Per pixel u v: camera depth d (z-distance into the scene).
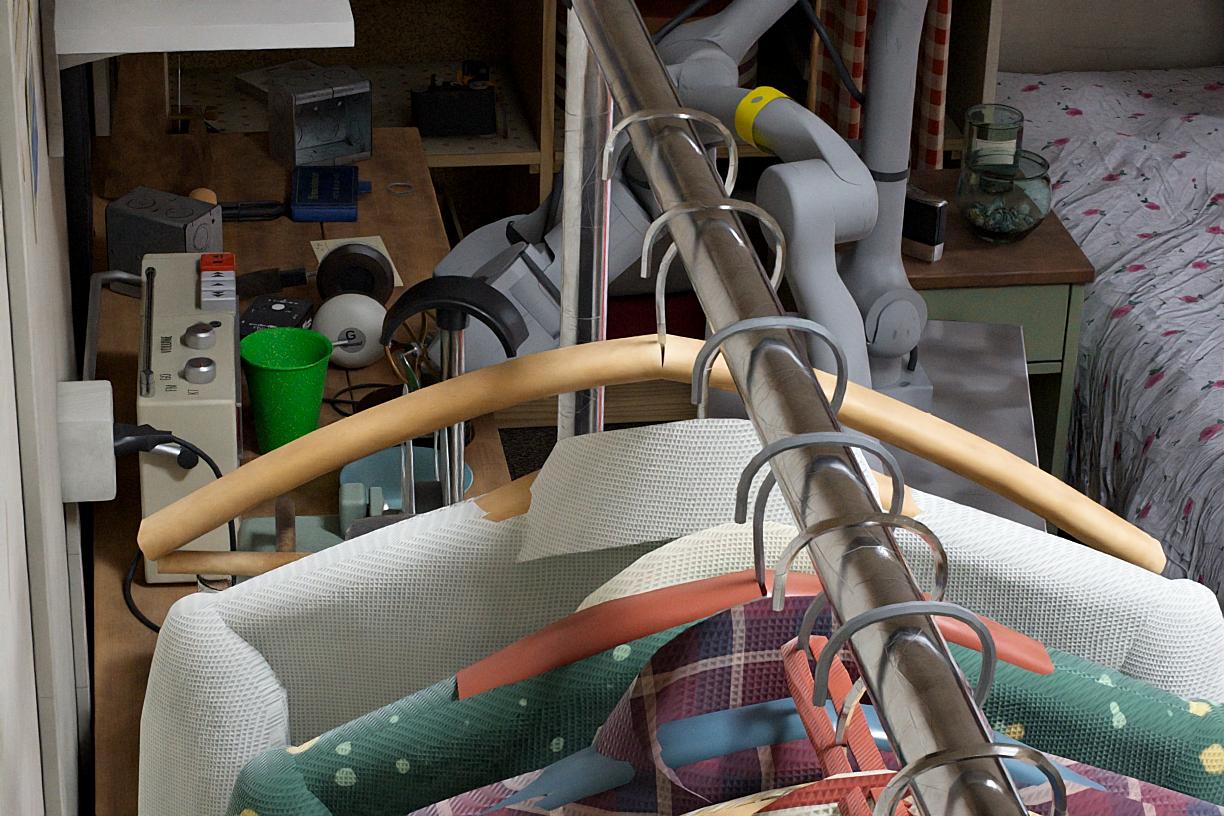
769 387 0.937
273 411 2.671
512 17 4.410
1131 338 3.811
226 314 2.573
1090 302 3.936
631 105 1.159
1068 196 4.139
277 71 4.348
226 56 4.411
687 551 1.025
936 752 0.743
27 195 1.832
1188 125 4.338
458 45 4.459
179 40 2.118
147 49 2.117
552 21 4.082
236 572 1.210
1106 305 3.906
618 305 4.386
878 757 0.878
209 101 4.293
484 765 1.002
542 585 1.098
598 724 1.005
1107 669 1.050
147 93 3.187
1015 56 4.622
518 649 1.013
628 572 1.021
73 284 2.750
